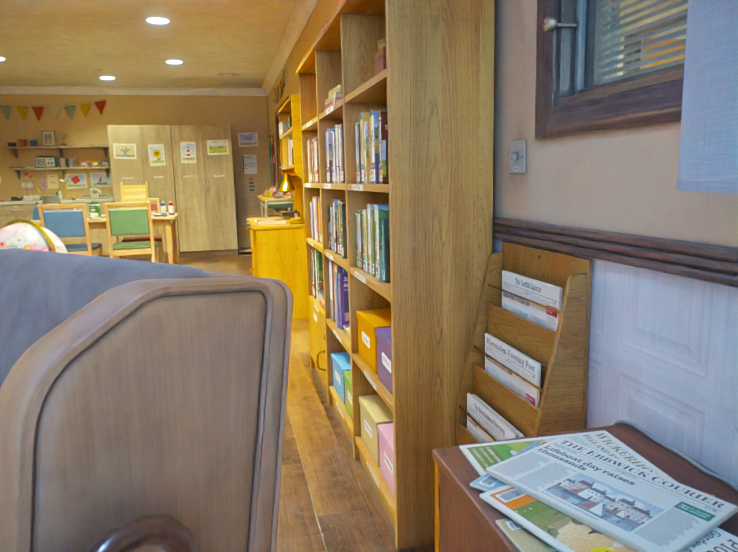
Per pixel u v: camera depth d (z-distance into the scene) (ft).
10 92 27.975
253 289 1.896
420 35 5.207
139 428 1.523
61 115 28.648
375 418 6.935
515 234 5.248
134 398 1.502
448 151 5.424
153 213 23.389
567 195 4.535
